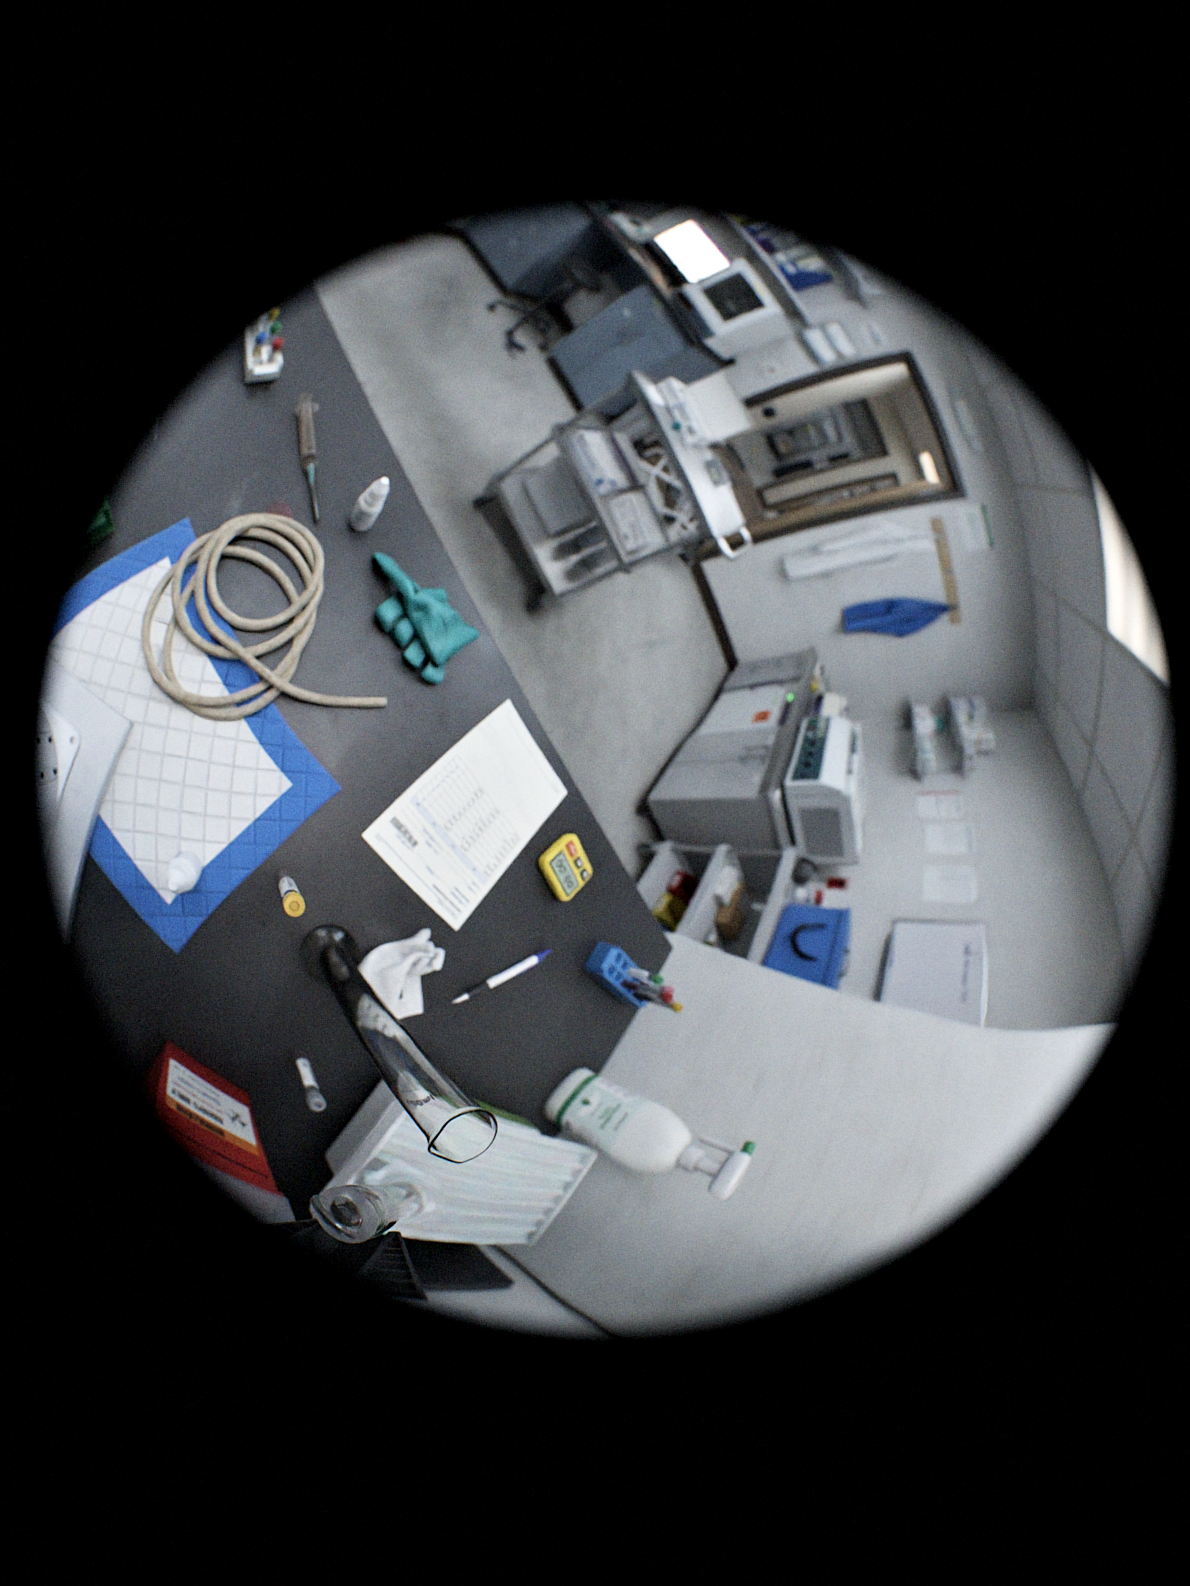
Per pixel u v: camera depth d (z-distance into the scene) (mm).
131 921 144
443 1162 224
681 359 1440
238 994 206
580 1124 389
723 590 2763
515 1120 351
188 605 189
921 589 1945
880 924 1470
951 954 1146
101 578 116
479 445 1395
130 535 130
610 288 1462
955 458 1291
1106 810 859
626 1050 614
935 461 2472
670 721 2404
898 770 2159
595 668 1920
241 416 179
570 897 480
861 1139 315
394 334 958
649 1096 519
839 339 1146
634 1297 213
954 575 1739
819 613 2472
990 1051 299
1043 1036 252
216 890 208
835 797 1544
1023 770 1546
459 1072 352
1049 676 1445
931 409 1179
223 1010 191
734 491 3933
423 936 341
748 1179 339
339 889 293
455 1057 353
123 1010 116
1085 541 675
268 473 222
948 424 1181
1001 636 1741
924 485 1761
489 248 1038
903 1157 259
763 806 1626
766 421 2963
